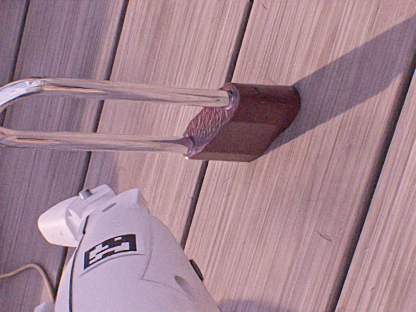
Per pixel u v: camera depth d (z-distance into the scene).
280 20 0.551
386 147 0.497
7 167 0.777
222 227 0.583
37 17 0.749
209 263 0.591
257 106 0.524
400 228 0.485
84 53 0.699
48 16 0.737
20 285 0.758
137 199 0.266
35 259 0.742
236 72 0.578
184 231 0.612
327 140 0.522
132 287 0.216
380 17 0.497
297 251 0.537
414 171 0.479
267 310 0.553
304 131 0.535
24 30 0.763
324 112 0.524
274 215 0.551
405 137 0.484
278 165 0.549
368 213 0.501
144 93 0.493
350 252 0.512
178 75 0.619
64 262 0.718
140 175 0.646
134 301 0.212
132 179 0.653
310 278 0.529
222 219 0.584
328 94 0.522
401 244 0.484
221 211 0.584
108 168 0.674
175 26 0.622
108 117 0.675
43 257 0.733
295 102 0.535
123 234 0.242
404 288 0.482
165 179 0.626
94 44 0.690
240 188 0.572
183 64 0.615
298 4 0.541
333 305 0.521
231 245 0.577
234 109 0.519
